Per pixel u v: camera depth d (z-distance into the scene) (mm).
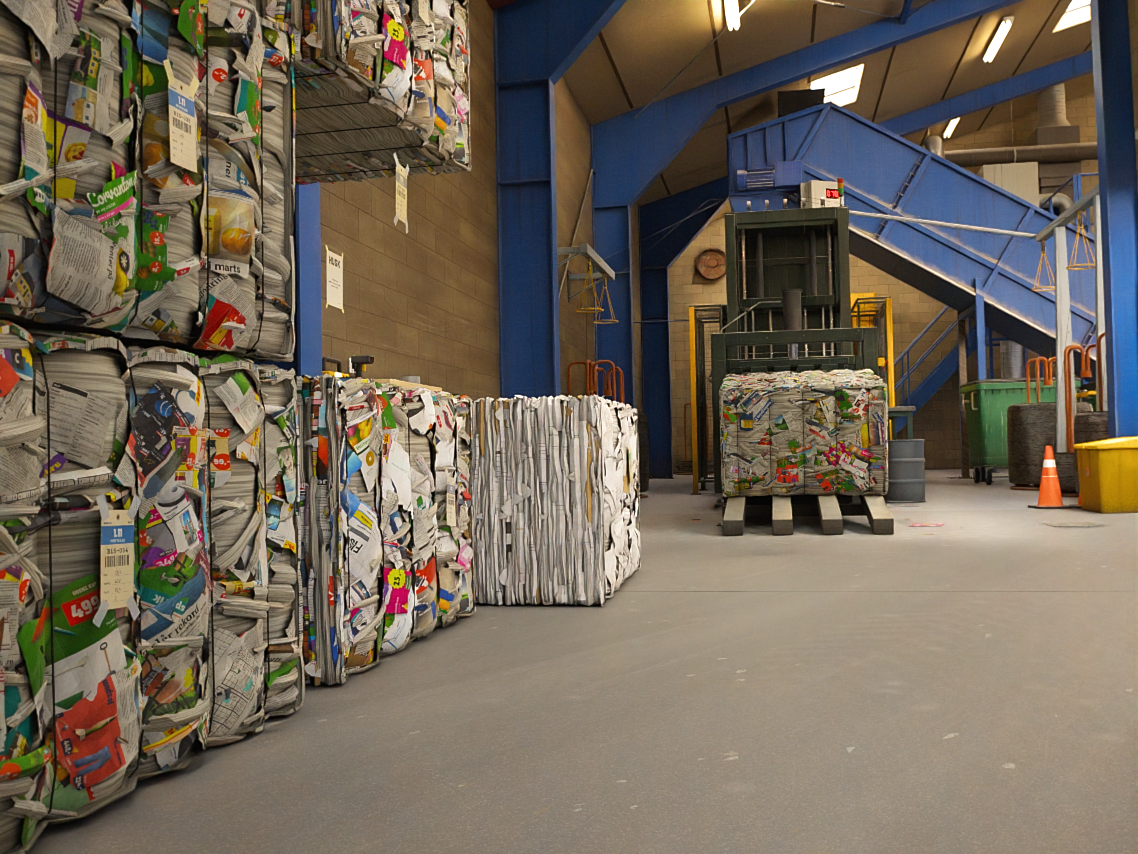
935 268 14076
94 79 1546
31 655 1391
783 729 1985
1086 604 3373
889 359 11623
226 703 1926
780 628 3092
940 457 20713
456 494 3279
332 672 2422
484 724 2072
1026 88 17556
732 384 7201
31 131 1410
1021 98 19171
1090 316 13626
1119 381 8167
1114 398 8097
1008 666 2479
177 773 1773
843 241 12021
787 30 12757
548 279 9093
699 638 2963
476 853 1399
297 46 2459
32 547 1440
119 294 1595
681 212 18691
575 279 12200
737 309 12408
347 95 2759
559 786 1677
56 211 1479
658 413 18721
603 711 2157
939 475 17013
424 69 3043
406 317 6798
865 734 1933
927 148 17522
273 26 2170
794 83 14754
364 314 6100
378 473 2666
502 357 9109
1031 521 6906
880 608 3418
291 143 2217
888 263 14893
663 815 1531
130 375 1689
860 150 14293
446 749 1901
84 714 1512
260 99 2138
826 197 13877
